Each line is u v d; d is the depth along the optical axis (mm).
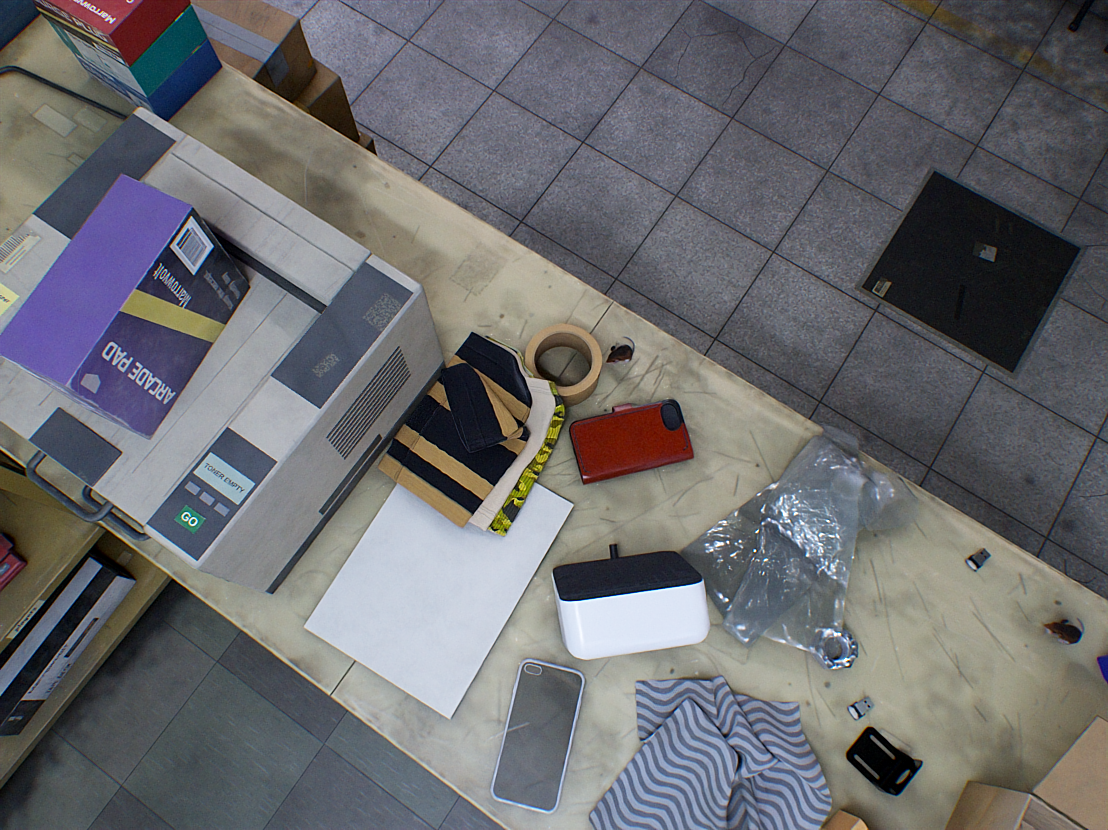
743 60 2436
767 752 968
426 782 1835
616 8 2491
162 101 1238
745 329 2174
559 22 2473
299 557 1060
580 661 1033
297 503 955
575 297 1186
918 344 2165
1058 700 1024
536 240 2250
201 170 962
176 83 1241
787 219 2276
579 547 1076
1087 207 2293
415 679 1014
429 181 2304
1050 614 1056
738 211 2282
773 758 973
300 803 1821
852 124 2371
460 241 1212
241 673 1902
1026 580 1068
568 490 1099
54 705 1757
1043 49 2455
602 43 2451
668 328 2173
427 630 1031
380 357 925
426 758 998
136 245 785
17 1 1292
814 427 1129
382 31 2458
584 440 1097
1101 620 1054
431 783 1835
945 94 2404
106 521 1082
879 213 2283
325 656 1033
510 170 2316
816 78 2419
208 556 831
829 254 2244
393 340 930
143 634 1927
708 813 969
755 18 2483
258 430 866
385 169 1248
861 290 2210
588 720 1012
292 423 869
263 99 1284
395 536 1067
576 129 2359
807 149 2345
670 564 992
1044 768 1000
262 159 1251
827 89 2407
